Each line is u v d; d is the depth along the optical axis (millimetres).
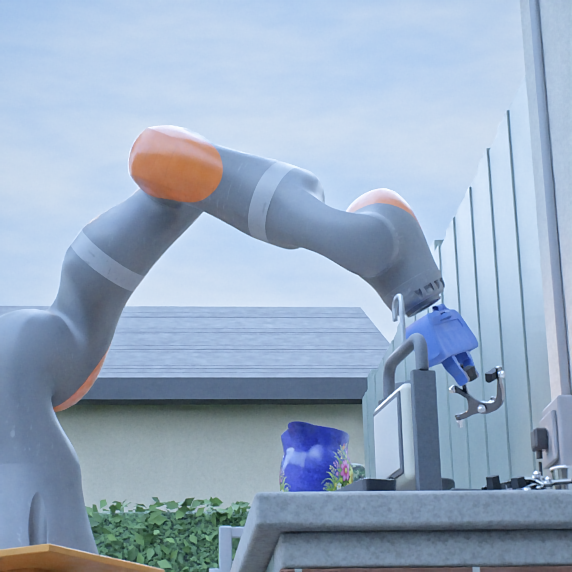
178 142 2586
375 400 5062
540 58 2865
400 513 1890
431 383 2127
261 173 2571
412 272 2477
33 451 2609
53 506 2582
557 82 2773
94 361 2741
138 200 2717
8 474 2597
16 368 2629
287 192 2542
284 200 2539
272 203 2548
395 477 2129
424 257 2494
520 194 3095
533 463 2969
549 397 2847
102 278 2658
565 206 2716
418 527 1893
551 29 2817
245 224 2586
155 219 2697
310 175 2574
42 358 2652
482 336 3444
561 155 2744
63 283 2717
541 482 2032
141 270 2686
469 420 3580
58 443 2635
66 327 2723
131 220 2680
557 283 2726
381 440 2197
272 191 2551
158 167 2582
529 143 3006
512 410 3155
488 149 3392
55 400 2719
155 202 2707
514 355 3122
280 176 2562
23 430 2614
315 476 2082
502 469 3224
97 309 2688
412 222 2495
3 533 2541
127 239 2659
